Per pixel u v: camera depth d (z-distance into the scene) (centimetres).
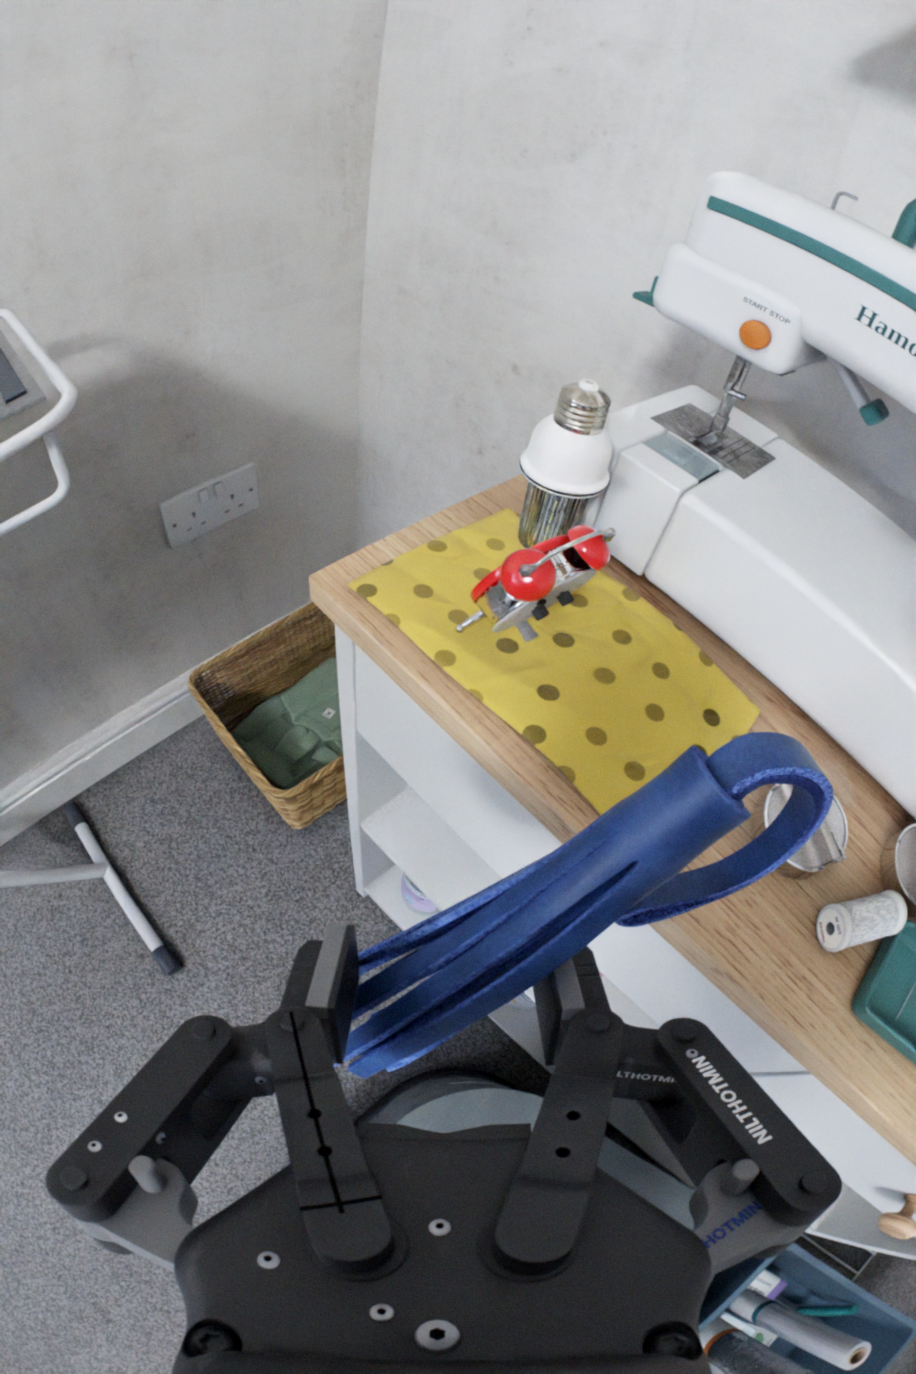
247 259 54.6
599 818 13.0
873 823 28.3
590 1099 8.9
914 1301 45.2
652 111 30.2
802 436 41.4
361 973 18.0
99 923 86.7
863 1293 38.4
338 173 51.5
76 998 78.5
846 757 30.7
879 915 22.8
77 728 90.4
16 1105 65.0
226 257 52.7
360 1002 15.0
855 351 20.6
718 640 34.4
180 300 53.5
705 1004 29.2
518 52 32.1
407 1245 6.3
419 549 35.5
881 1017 21.7
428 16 32.8
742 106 25.4
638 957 32.2
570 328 51.7
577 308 49.6
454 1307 5.1
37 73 22.7
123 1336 42.7
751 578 29.7
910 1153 18.1
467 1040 83.9
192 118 36.1
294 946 89.9
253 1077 10.9
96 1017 77.5
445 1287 5.5
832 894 25.8
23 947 81.4
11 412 25.2
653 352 47.1
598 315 48.5
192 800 101.7
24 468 54.9
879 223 25.3
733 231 20.9
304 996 13.0
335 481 94.3
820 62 18.6
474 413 68.9
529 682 31.0
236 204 47.9
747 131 26.8
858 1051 21.0
